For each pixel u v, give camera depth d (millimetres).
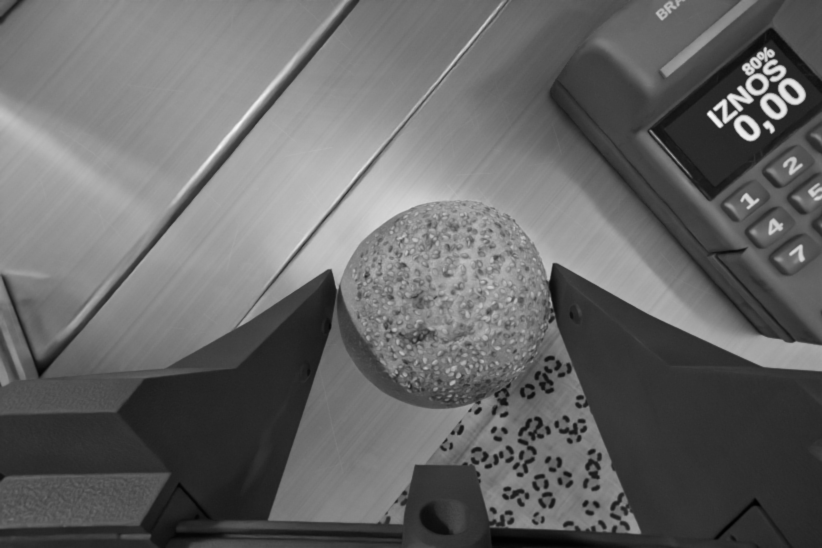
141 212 189
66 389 55
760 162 160
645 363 76
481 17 191
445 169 190
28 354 185
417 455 188
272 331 90
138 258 193
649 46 141
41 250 189
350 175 190
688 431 67
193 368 77
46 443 57
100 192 189
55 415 52
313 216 189
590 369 99
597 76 155
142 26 190
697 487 67
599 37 146
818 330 160
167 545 60
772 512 53
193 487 66
